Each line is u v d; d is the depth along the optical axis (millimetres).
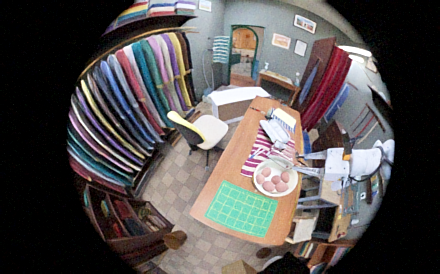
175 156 1453
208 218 365
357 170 71
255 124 766
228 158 582
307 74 1345
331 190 435
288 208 394
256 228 337
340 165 127
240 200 435
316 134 1969
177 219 867
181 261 383
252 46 5196
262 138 685
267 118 800
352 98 679
